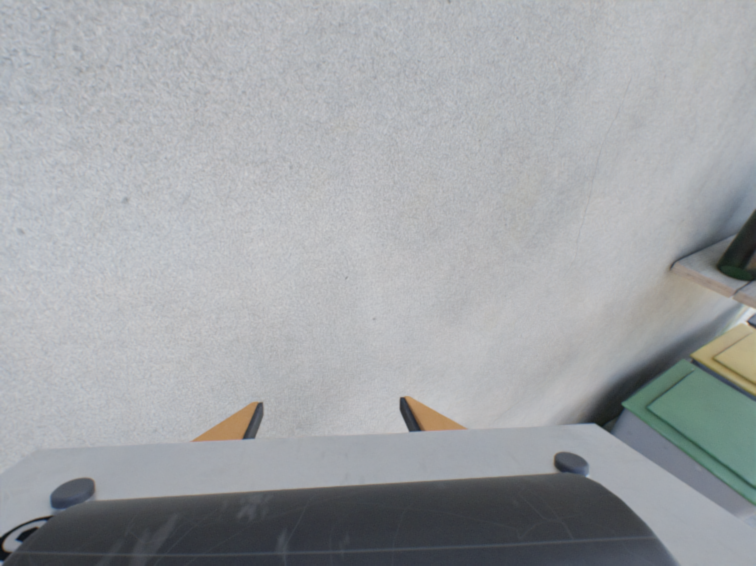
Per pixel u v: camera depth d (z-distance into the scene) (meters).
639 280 0.797
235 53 0.229
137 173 0.239
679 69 0.457
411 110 0.309
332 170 0.304
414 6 0.265
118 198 0.241
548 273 0.581
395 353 0.495
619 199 0.562
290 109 0.263
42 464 0.071
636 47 0.399
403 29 0.270
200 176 0.258
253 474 0.068
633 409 1.033
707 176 0.673
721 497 0.905
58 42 0.190
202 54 0.221
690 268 0.808
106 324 0.283
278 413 0.444
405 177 0.344
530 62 0.342
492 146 0.376
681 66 0.456
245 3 0.218
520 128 0.381
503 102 0.352
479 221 0.431
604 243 0.619
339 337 0.422
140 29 0.202
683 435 0.967
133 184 0.241
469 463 0.072
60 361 0.281
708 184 0.695
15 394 0.278
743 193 0.816
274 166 0.279
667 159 0.567
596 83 0.400
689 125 0.543
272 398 0.424
